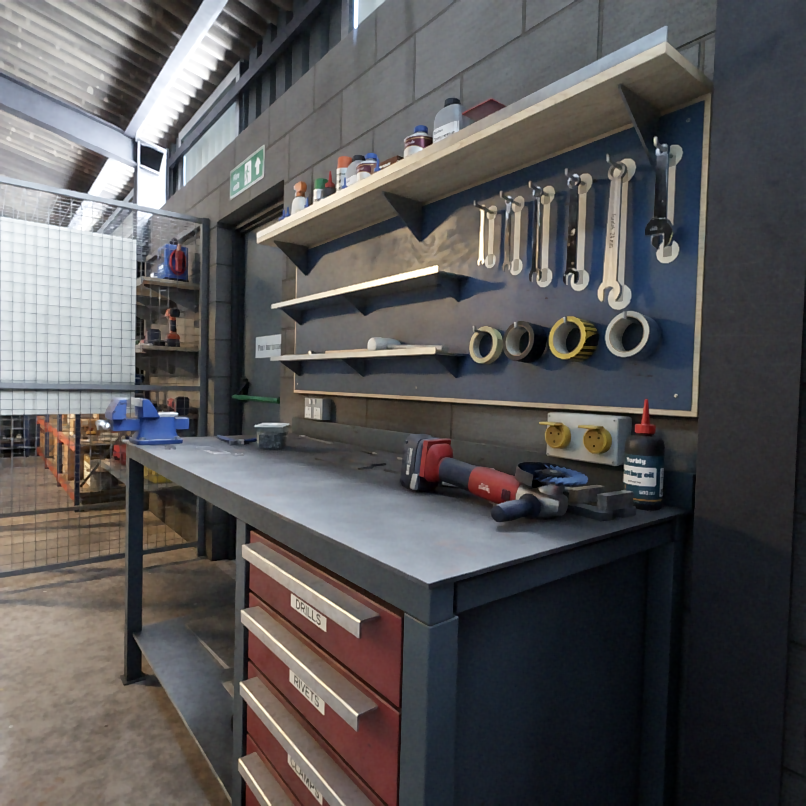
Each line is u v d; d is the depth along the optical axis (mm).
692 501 1037
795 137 844
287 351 2458
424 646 641
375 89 1913
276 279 2902
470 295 1511
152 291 3552
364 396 1930
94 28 3400
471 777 765
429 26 1683
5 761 1531
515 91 1413
